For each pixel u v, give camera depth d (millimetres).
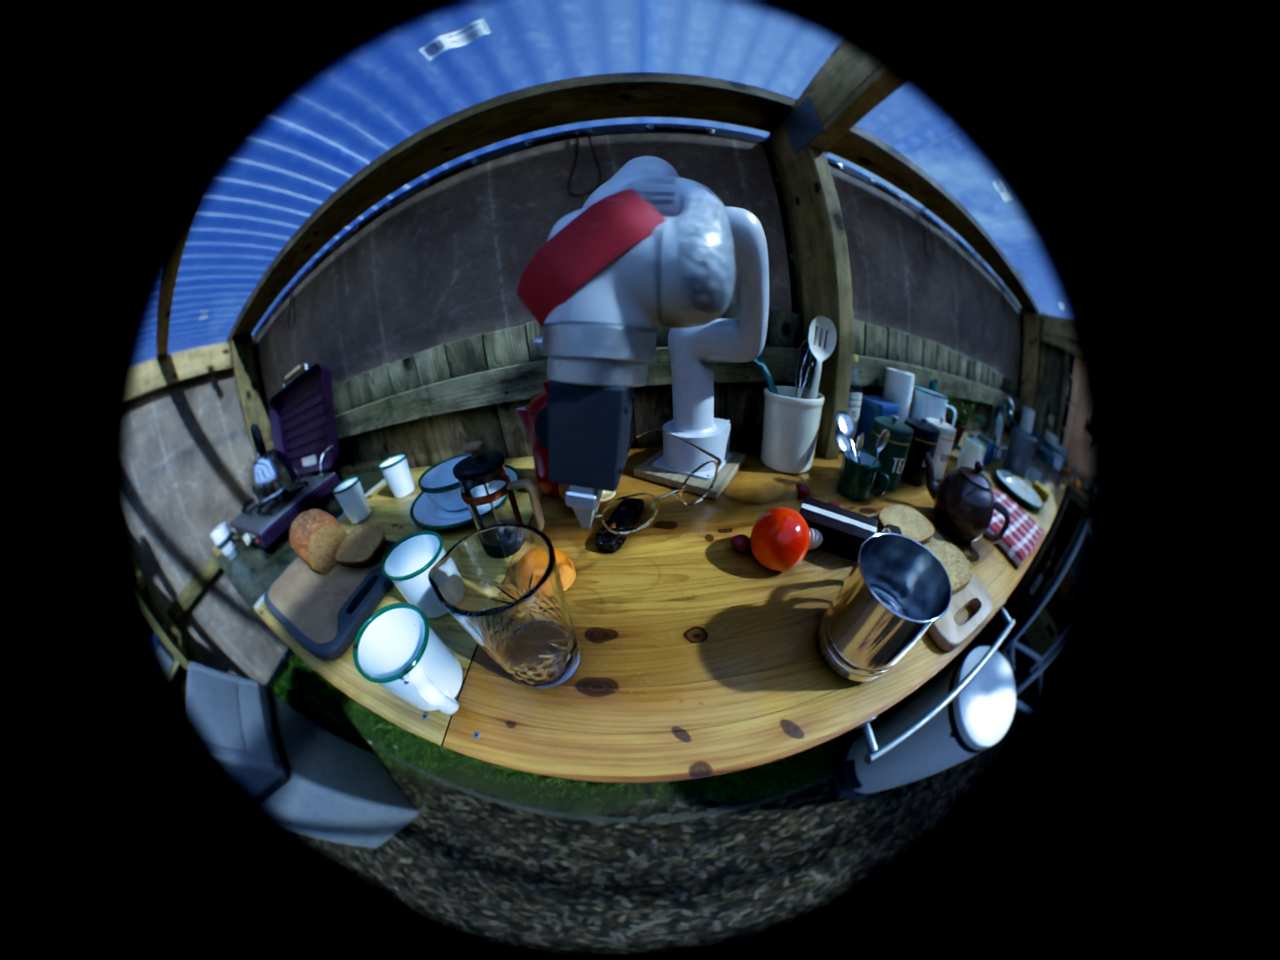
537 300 151
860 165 239
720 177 410
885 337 506
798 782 363
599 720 179
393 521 499
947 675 190
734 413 661
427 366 639
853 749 352
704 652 230
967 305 344
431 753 552
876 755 89
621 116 309
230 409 480
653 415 678
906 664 126
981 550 164
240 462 572
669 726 167
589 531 432
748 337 376
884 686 122
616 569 353
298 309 535
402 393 632
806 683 167
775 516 295
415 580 254
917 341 479
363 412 659
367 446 760
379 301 572
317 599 258
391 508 552
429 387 624
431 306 595
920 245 328
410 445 749
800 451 479
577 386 164
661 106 263
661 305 139
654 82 179
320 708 511
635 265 124
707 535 389
